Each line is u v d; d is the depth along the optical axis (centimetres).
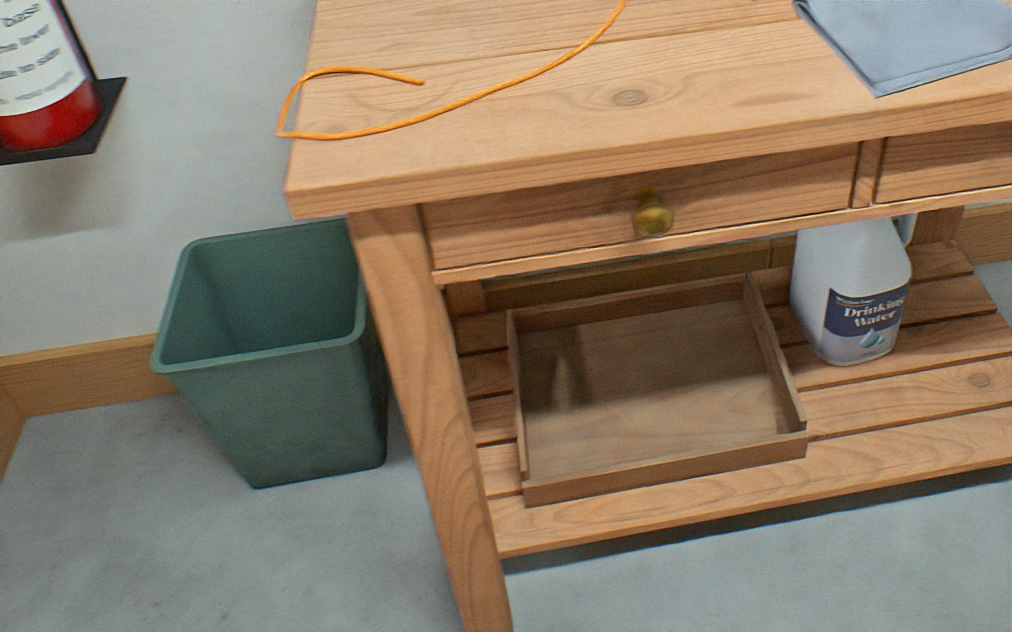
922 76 67.4
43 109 97.3
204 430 138.8
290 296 132.9
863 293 116.8
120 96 112.6
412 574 120.8
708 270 148.0
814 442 117.5
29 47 93.7
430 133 64.6
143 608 118.4
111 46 108.4
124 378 139.6
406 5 78.4
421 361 76.0
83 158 117.0
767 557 121.1
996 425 118.6
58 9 98.2
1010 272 158.5
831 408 121.3
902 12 74.1
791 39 72.5
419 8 77.9
